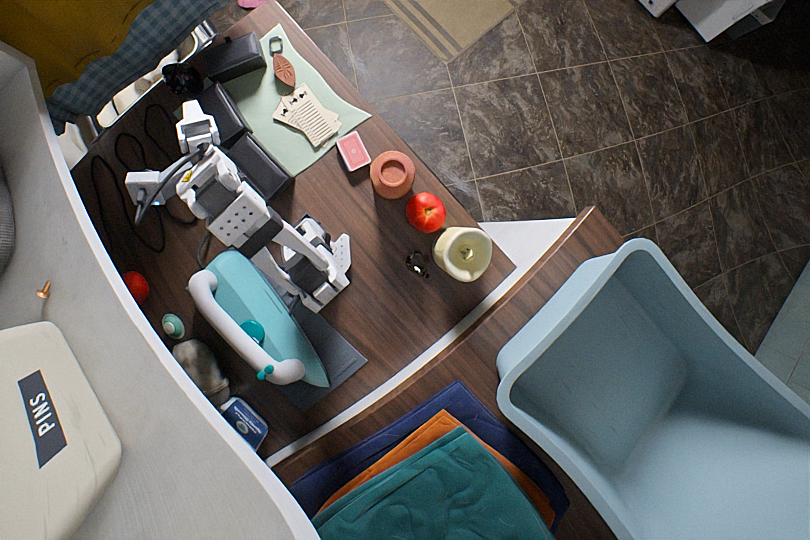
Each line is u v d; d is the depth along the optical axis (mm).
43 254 230
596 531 392
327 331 570
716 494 354
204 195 324
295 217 631
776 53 1748
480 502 325
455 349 488
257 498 181
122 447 189
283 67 696
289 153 665
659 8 1687
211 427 196
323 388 537
